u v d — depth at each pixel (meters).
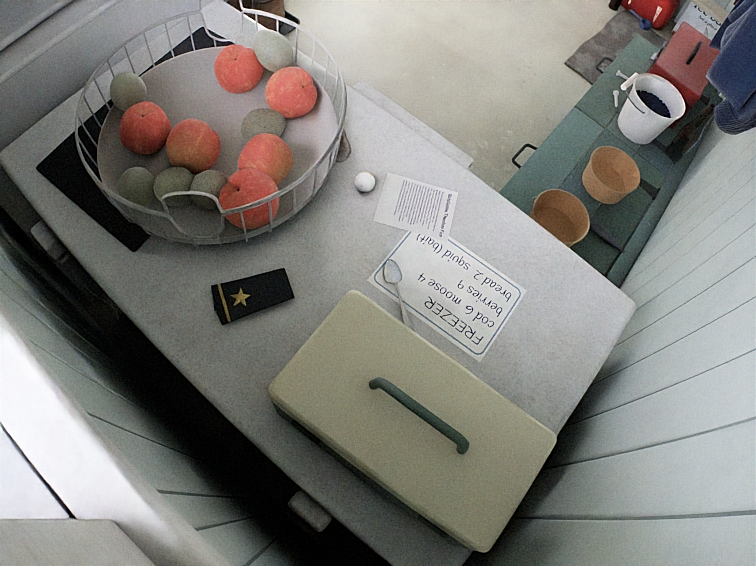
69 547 0.147
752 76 0.760
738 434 0.383
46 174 0.803
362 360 0.600
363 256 0.802
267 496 1.413
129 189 0.727
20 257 0.962
